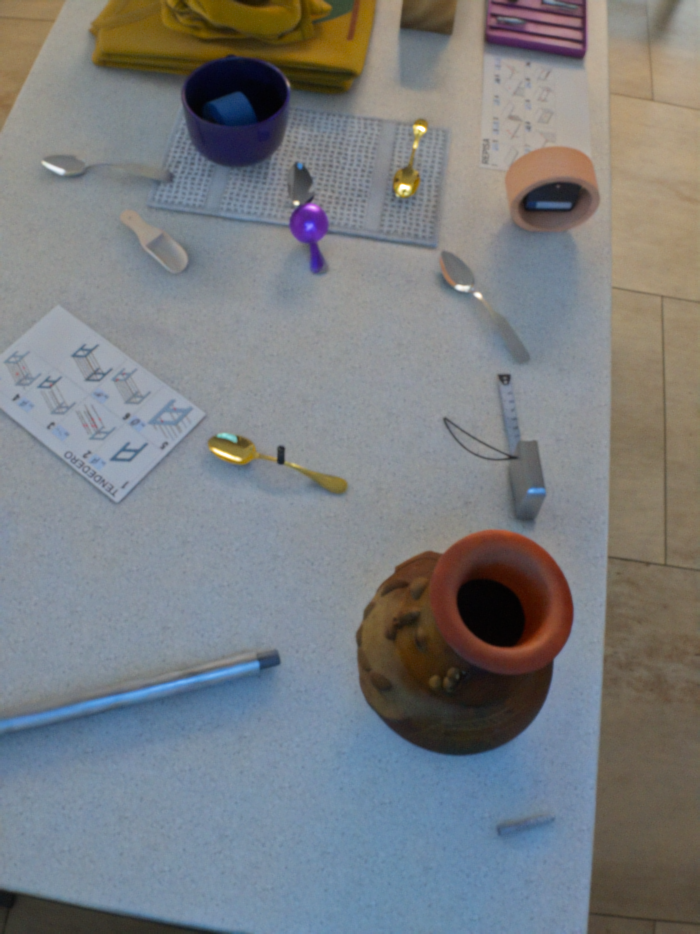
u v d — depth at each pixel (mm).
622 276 2137
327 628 931
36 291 1100
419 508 994
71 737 871
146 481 995
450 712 795
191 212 1162
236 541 969
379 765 873
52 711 862
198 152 1205
